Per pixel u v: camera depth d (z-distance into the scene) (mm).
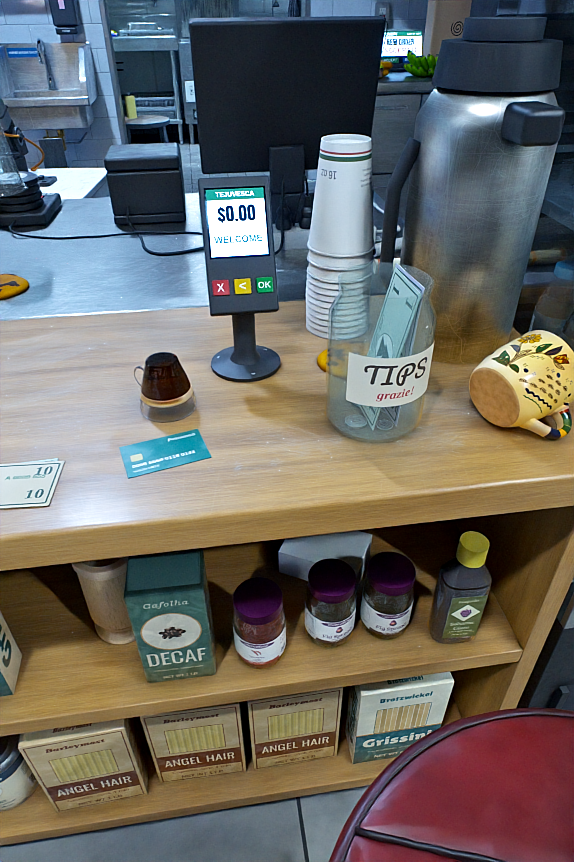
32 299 920
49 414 662
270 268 664
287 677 800
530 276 1109
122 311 883
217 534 546
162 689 788
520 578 821
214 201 645
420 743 484
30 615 885
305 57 1026
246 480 568
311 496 549
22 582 935
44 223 1214
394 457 595
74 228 1208
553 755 469
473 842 424
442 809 442
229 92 1051
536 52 559
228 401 681
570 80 914
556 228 1059
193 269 1017
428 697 928
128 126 3707
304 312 874
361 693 896
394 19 3054
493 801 444
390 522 571
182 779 1008
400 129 2835
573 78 913
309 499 546
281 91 1062
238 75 1032
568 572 734
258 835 1058
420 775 463
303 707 921
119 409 669
